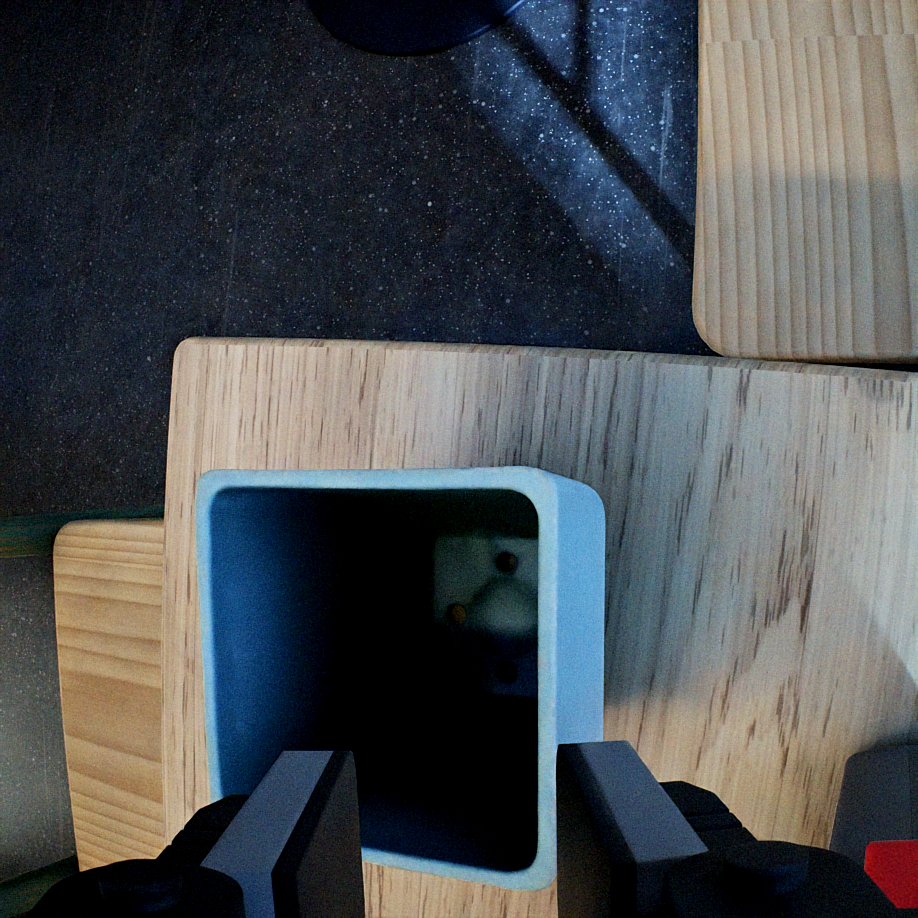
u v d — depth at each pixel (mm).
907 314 489
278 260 1202
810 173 509
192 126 1263
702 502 258
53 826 1438
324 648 257
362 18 1125
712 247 535
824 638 244
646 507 265
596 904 64
